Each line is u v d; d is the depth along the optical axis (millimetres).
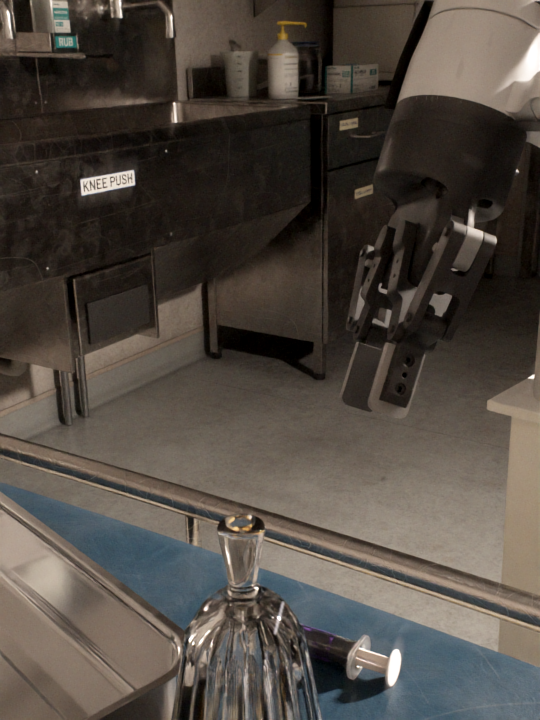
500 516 2230
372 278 538
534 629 569
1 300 1872
